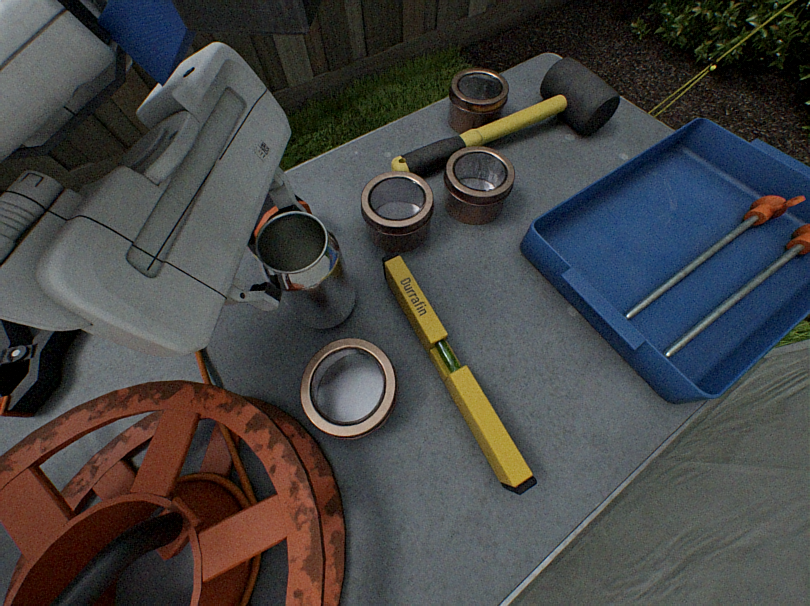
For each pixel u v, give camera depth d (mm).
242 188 209
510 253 366
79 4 110
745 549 312
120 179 148
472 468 273
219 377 309
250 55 1260
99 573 156
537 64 525
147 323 151
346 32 1395
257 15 98
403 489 267
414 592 239
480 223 381
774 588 268
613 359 313
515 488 232
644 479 511
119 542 164
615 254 360
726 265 353
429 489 267
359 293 346
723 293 338
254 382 306
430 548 250
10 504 202
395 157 434
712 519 364
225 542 192
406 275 307
